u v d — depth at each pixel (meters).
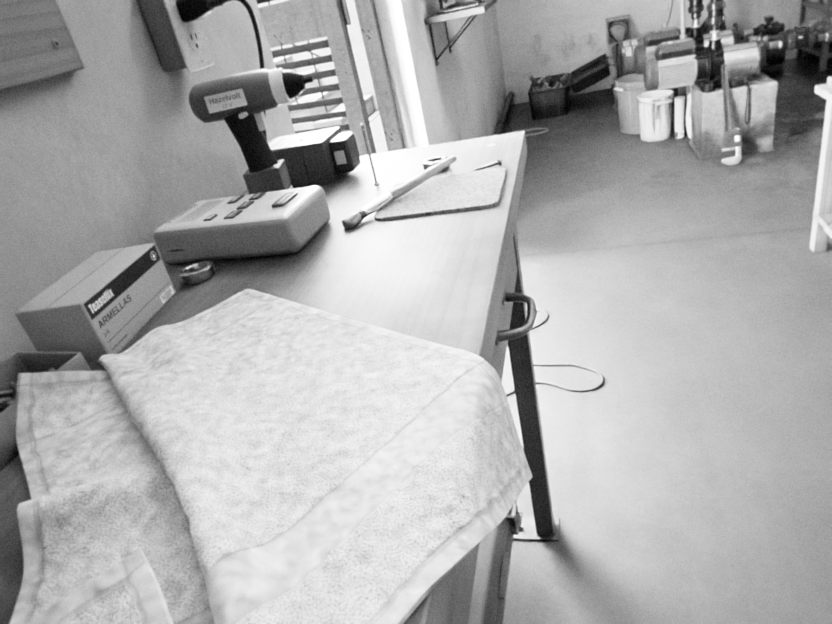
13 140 0.607
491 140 0.936
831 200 1.977
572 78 4.661
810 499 1.242
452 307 0.498
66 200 0.666
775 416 1.460
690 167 3.018
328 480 0.342
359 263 0.619
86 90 0.704
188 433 0.377
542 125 4.337
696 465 1.381
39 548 0.333
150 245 0.619
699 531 1.231
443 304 0.505
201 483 0.331
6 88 0.586
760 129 2.954
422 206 0.720
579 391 1.687
